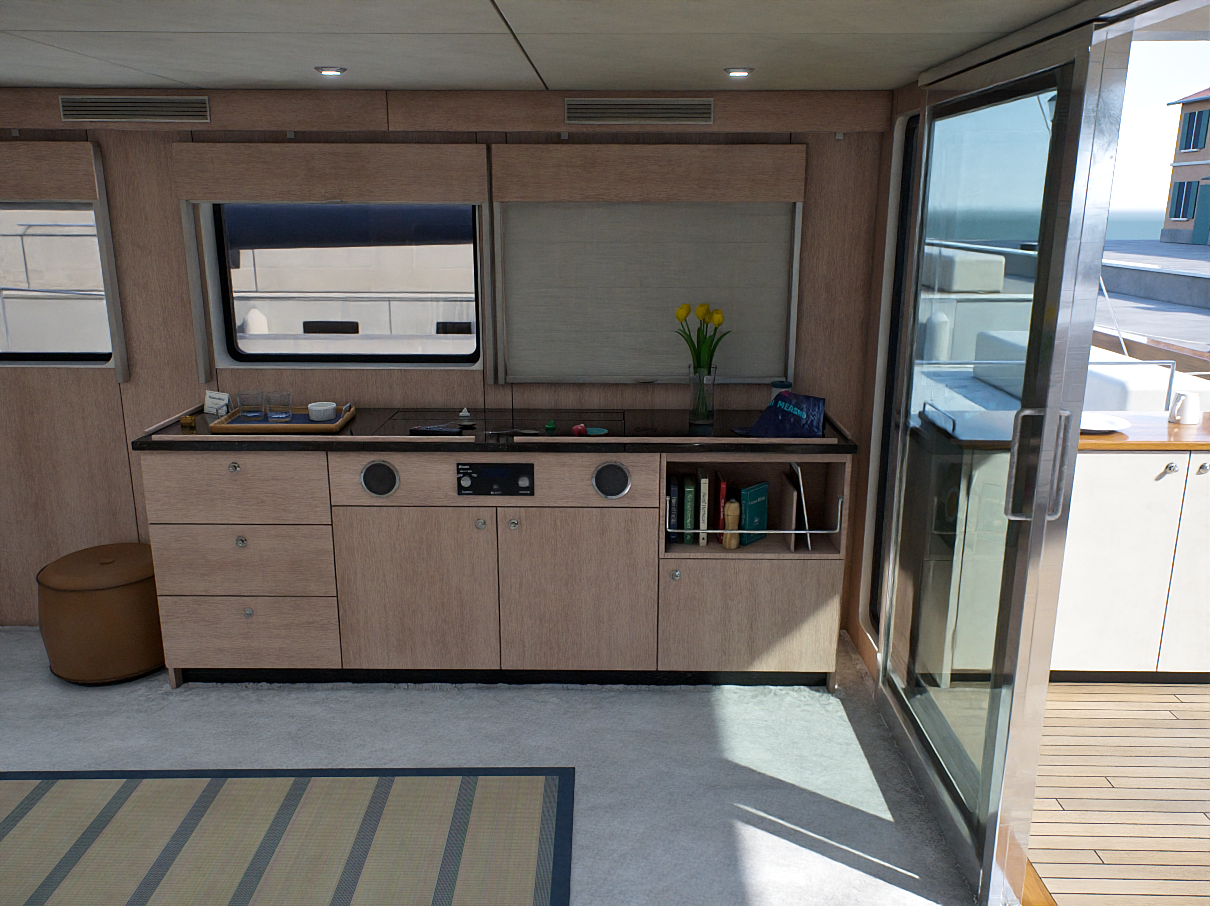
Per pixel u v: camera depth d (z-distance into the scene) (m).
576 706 3.080
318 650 3.119
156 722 2.986
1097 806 2.583
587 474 2.961
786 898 2.234
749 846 2.413
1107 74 1.769
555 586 3.055
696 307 3.311
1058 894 2.254
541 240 3.265
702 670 3.122
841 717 3.019
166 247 3.299
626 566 3.035
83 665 3.151
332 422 3.158
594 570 3.040
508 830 2.464
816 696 3.147
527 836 2.441
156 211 3.269
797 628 3.081
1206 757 2.815
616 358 3.356
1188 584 3.095
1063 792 2.642
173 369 3.404
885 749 2.844
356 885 2.267
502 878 2.290
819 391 3.398
